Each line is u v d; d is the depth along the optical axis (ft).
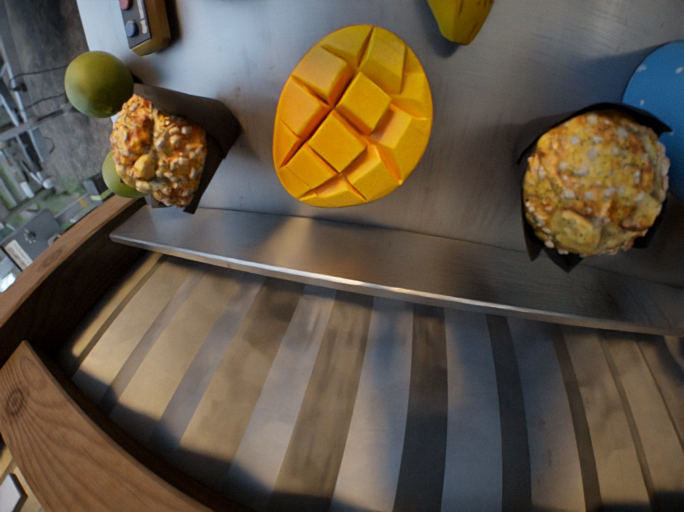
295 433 0.451
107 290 0.792
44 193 6.243
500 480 0.318
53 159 5.351
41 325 0.497
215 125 0.427
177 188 0.418
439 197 0.552
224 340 0.640
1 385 0.304
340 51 0.321
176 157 0.370
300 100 0.393
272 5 0.341
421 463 0.395
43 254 0.598
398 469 0.378
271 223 0.697
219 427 0.473
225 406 0.511
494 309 0.450
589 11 0.164
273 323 0.708
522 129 0.355
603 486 0.236
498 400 0.451
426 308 0.704
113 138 0.328
